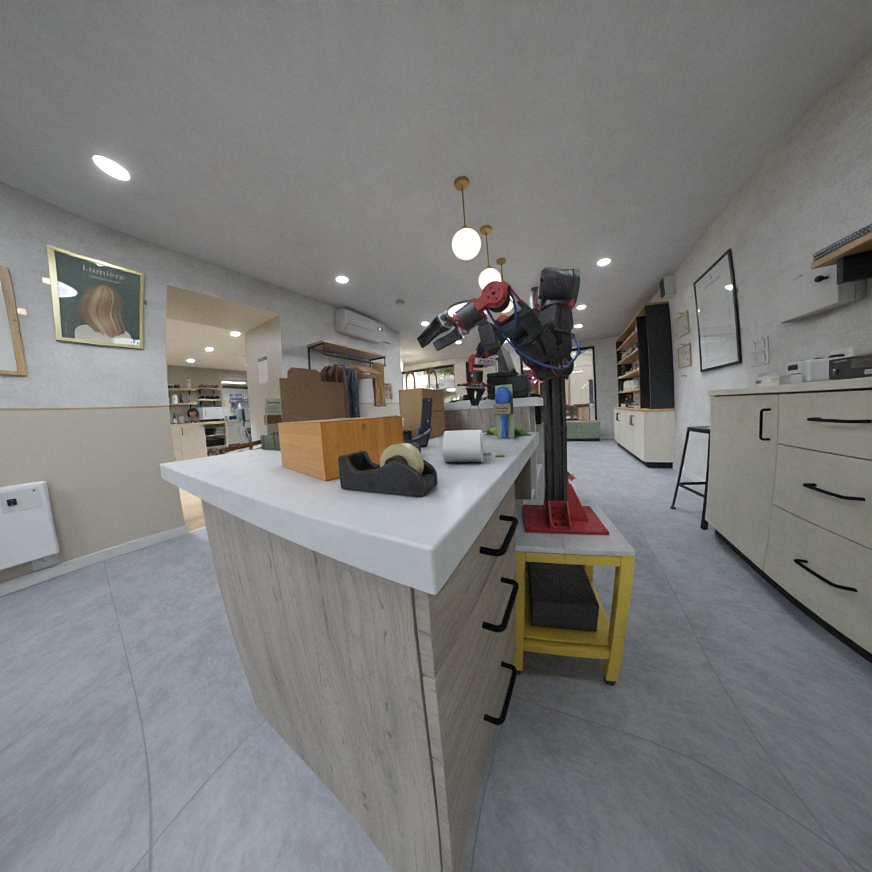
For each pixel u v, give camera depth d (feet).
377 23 2.111
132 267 4.498
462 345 17.878
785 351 3.596
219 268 6.203
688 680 1.873
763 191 3.603
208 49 2.177
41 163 3.022
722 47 2.369
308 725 1.350
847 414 1.806
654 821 1.182
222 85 2.439
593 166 4.022
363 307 10.321
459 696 0.979
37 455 3.406
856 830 1.196
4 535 3.049
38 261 3.427
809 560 2.109
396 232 5.900
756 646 2.035
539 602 2.324
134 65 2.255
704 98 2.768
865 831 1.198
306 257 6.522
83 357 3.905
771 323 3.847
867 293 2.471
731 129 3.113
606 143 3.529
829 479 1.952
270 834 1.200
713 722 1.549
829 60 2.573
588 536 2.199
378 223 5.523
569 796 1.291
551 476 2.535
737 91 2.709
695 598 2.827
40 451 3.433
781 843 1.144
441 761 0.823
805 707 1.584
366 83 2.641
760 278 3.966
